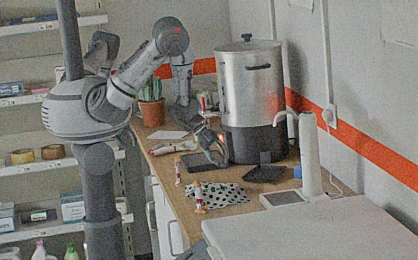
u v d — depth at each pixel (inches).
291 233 88.79
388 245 83.04
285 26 130.01
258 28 146.95
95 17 150.42
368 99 99.50
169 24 83.24
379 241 84.25
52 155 155.28
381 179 98.99
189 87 86.79
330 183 112.69
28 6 159.71
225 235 90.22
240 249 86.02
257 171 120.76
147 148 140.25
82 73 91.74
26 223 161.04
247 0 152.04
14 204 167.39
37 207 168.31
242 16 157.72
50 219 161.22
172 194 115.21
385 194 98.40
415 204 90.16
